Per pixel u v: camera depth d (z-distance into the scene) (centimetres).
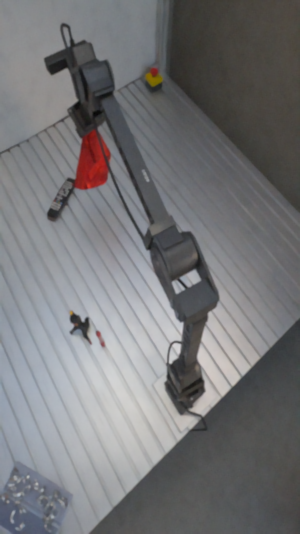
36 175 132.5
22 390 97.6
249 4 124.9
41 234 120.9
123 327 105.8
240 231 122.5
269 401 182.3
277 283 113.9
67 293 110.2
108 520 157.6
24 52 114.4
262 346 104.4
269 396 183.5
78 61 67.9
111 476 88.4
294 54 118.8
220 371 102.0
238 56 141.2
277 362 191.5
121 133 60.3
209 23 146.4
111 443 91.7
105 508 85.3
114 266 114.9
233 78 149.7
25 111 129.8
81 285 111.5
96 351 102.4
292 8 111.6
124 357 101.8
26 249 116.8
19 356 101.0
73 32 120.8
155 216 56.2
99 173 102.5
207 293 53.1
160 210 56.6
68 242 118.4
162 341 104.3
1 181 129.4
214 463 168.9
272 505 162.0
